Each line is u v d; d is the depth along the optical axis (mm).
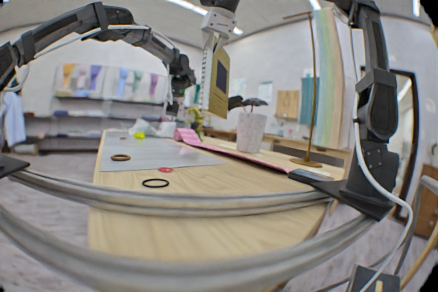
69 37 1831
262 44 2654
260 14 2093
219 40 353
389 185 116
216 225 144
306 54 1973
